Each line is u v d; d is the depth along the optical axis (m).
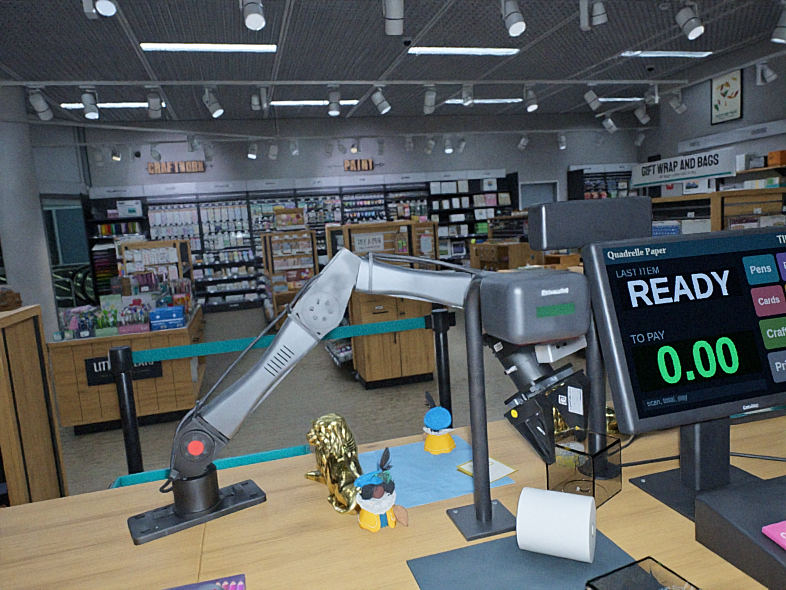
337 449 0.865
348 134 10.857
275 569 0.673
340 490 0.801
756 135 7.805
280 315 0.837
